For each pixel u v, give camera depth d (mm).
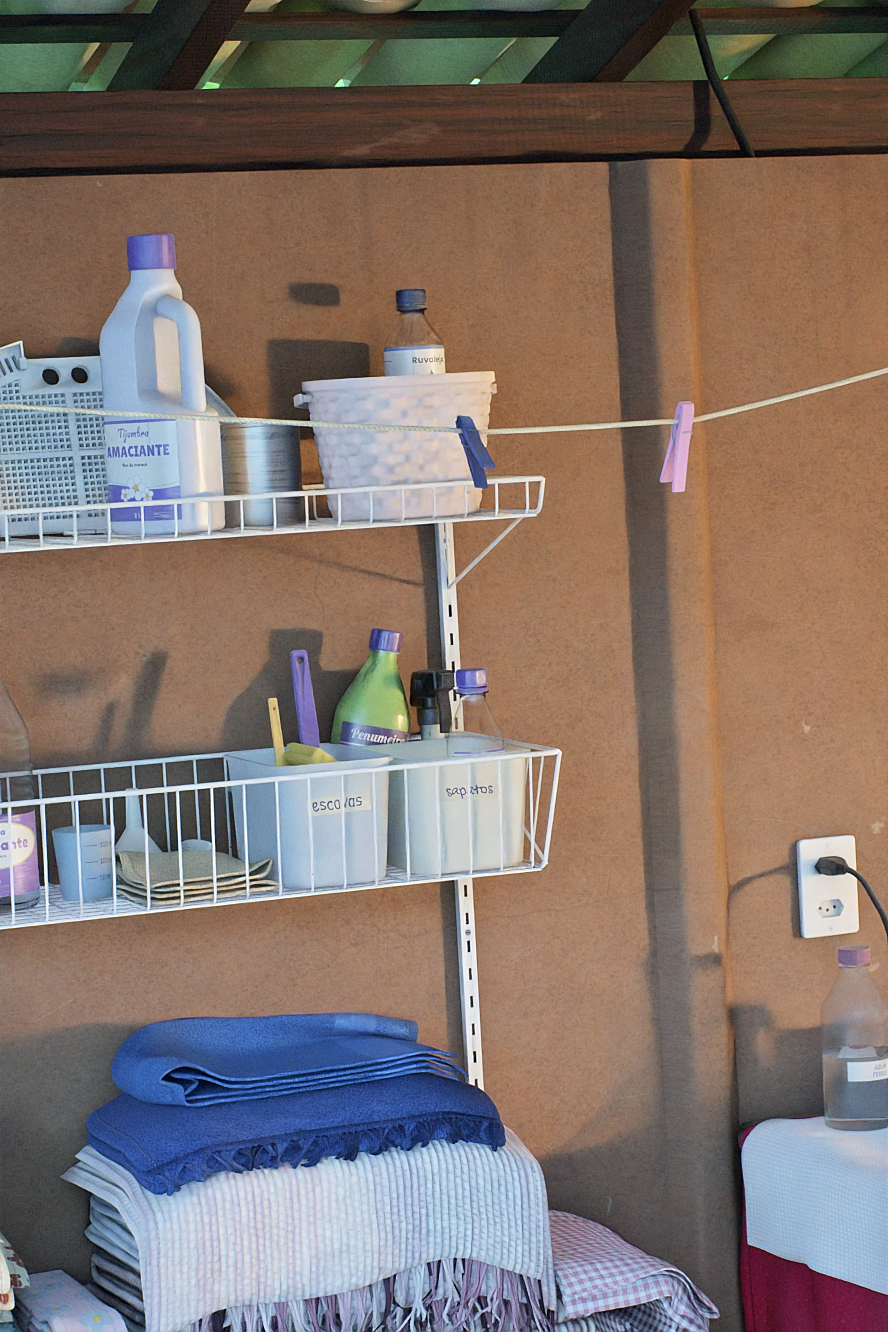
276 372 3714
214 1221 3375
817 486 3965
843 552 3981
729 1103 3932
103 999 3677
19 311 3605
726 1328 3942
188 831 3703
